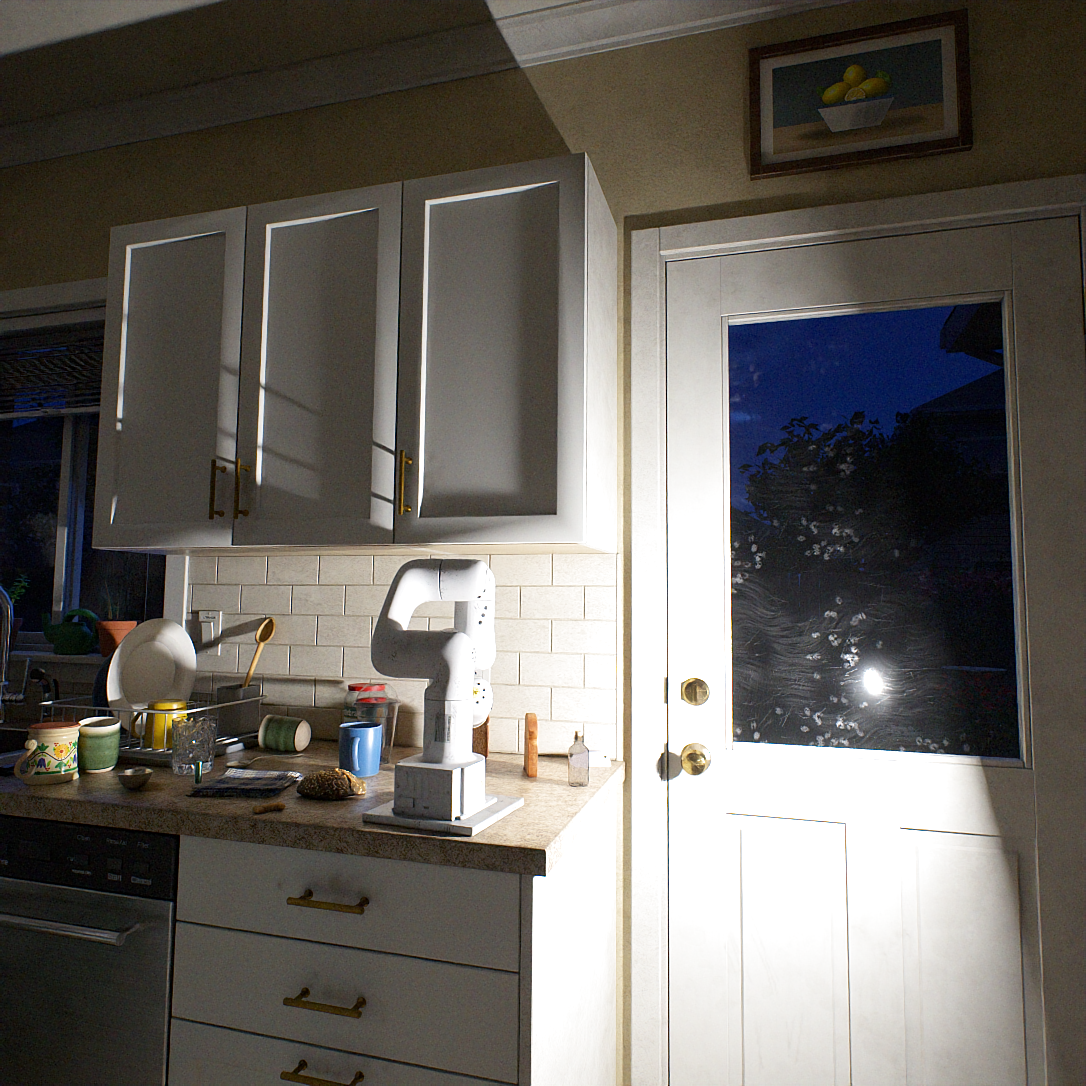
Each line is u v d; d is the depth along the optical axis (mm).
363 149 2021
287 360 1658
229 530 1654
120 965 1278
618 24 1818
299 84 2055
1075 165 1543
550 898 1178
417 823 1174
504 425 1503
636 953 1642
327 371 1627
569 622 1751
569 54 1869
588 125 1847
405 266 1586
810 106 1693
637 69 1823
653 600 1694
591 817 1366
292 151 2085
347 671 1900
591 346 1514
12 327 2330
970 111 1588
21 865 1351
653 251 1759
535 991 1097
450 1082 1107
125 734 1937
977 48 1613
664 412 1737
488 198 1554
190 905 1253
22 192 2356
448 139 1952
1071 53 1562
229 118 2145
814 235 1664
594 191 1561
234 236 1715
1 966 1348
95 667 2112
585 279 1478
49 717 2020
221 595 2022
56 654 2150
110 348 1789
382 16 1861
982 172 1591
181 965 1249
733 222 1713
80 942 1305
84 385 2263
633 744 1680
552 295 1497
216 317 1720
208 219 1739
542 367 1491
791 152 1697
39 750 1433
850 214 1643
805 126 1693
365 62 1984
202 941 1242
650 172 1793
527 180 1524
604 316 1643
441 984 1123
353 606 1910
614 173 1818
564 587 1762
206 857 1252
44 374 2310
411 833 1153
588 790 1428
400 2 1817
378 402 1577
